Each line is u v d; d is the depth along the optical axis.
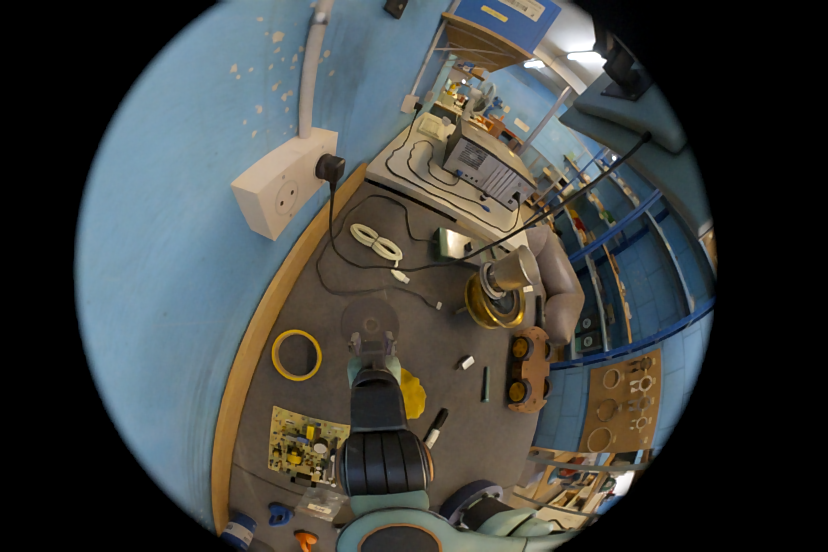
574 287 0.928
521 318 0.309
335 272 0.358
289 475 0.144
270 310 0.255
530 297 0.514
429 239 0.474
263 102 0.089
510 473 0.218
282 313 0.290
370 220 0.443
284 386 0.234
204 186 0.083
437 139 0.804
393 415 0.097
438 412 0.287
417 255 0.438
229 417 0.141
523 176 0.533
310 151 0.162
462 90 3.275
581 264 1.241
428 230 0.488
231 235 0.144
